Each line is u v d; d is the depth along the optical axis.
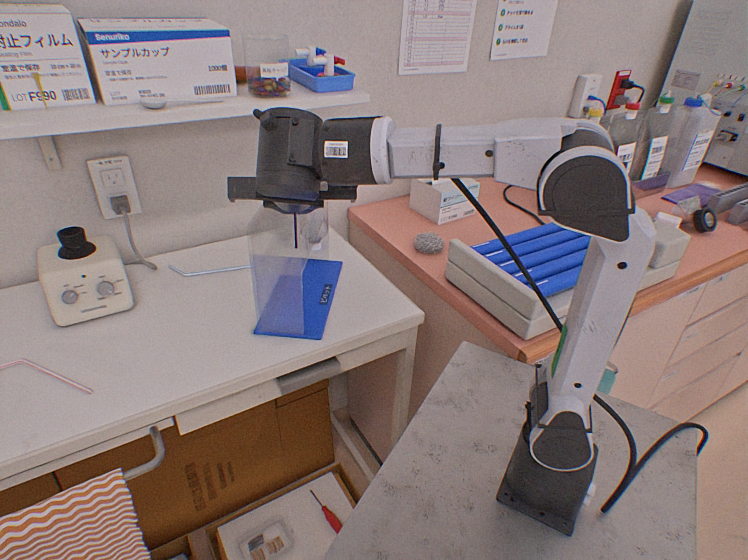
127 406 0.713
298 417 1.408
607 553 0.550
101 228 0.984
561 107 1.518
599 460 0.651
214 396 0.756
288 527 1.324
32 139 0.854
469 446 0.659
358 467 1.562
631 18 1.485
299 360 0.815
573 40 1.405
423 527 0.564
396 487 0.604
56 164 0.879
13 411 0.698
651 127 1.328
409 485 0.607
